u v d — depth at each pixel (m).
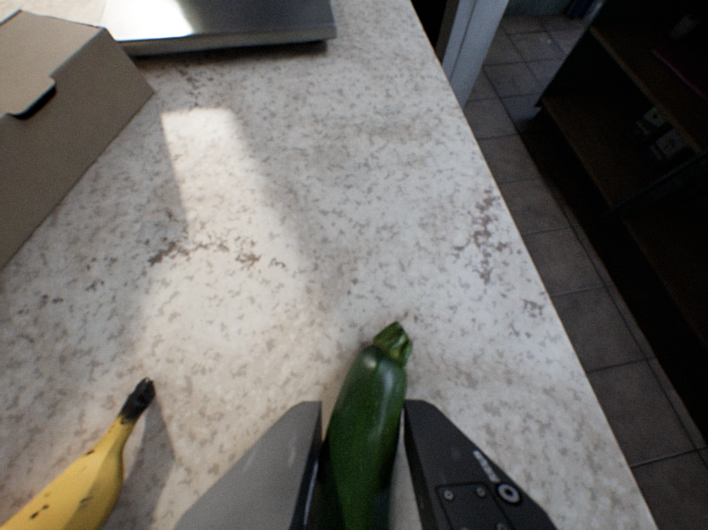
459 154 0.228
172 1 0.263
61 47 0.190
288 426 0.116
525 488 0.140
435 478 0.089
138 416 0.141
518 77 1.611
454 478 0.089
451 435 0.109
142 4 0.260
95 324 0.168
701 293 0.974
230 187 0.210
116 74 0.215
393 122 0.241
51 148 0.188
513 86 1.578
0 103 0.168
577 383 0.160
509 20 1.845
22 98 0.170
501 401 0.156
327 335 0.168
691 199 1.119
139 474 0.139
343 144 0.230
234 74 0.262
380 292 0.180
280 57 0.274
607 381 0.962
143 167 0.216
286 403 0.153
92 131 0.209
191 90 0.252
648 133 1.206
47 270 0.180
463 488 0.086
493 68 1.639
